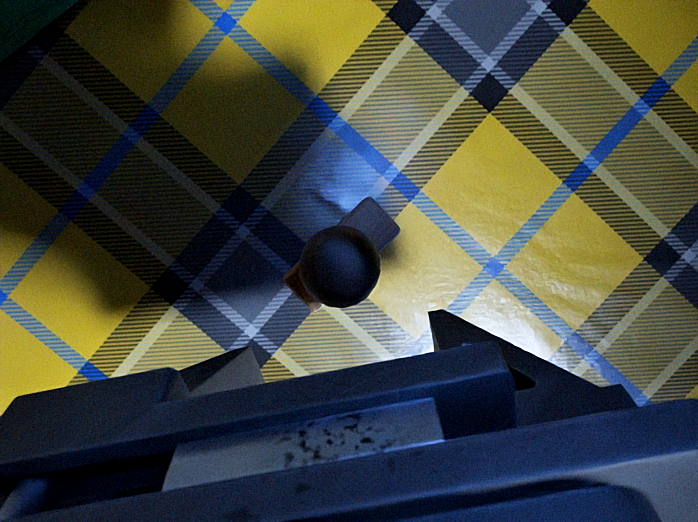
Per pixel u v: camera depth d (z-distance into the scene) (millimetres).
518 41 205
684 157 212
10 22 199
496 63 206
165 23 202
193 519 60
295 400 74
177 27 202
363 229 195
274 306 216
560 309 218
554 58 206
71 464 76
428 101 207
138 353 217
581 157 211
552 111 209
